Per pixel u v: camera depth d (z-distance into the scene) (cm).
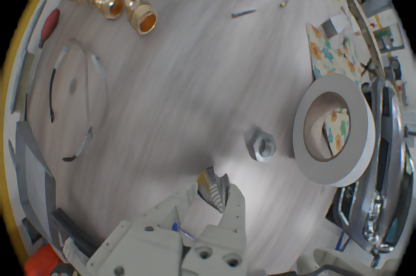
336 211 83.2
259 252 17.7
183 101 14.5
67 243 8.3
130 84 13.4
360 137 6.2
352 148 7.0
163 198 15.0
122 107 13.5
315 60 16.4
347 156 7.5
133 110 13.8
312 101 13.2
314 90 12.8
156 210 7.3
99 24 11.5
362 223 45.4
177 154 14.8
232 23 14.4
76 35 10.7
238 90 15.2
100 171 13.6
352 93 7.1
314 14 16.2
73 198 12.9
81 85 12.1
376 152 45.1
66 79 11.3
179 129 14.7
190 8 13.5
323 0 16.6
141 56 13.3
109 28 12.0
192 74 14.4
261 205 16.8
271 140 14.5
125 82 13.3
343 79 8.1
